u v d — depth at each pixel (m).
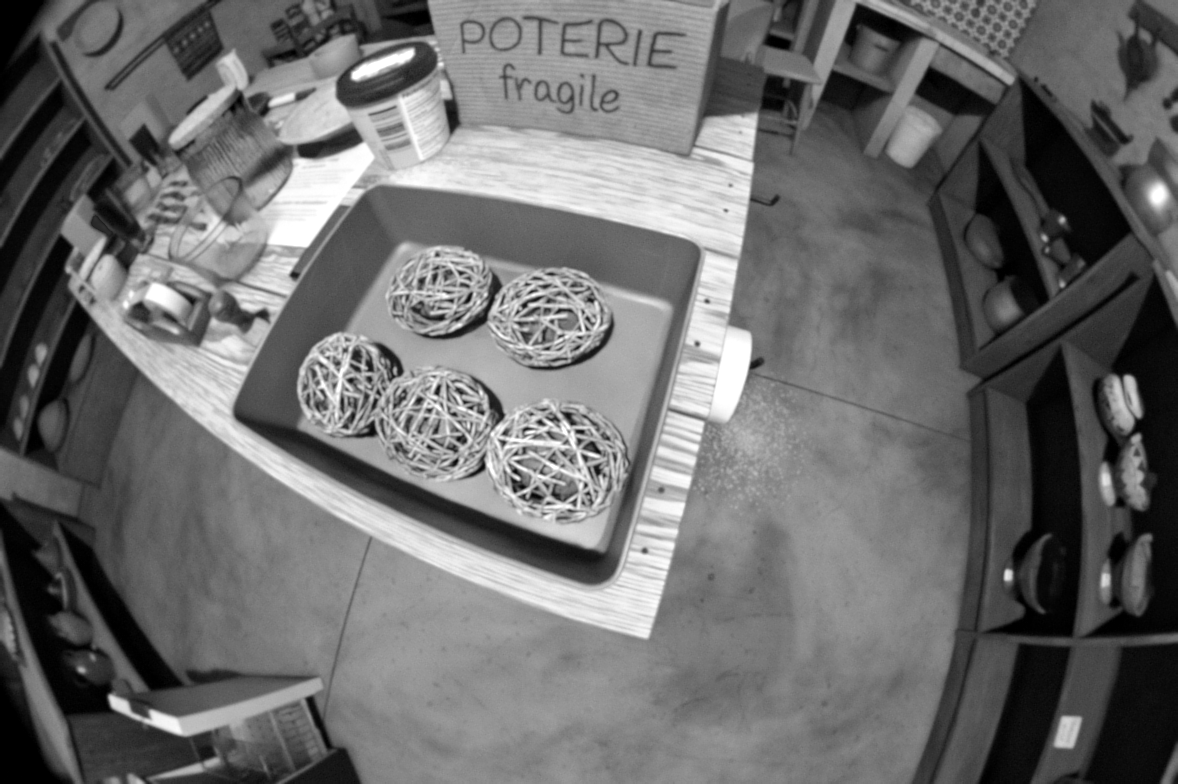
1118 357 0.659
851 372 1.231
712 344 0.292
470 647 0.878
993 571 0.851
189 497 0.934
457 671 0.848
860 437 1.143
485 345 0.281
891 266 1.437
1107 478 0.557
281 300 0.297
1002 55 1.121
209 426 0.245
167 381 0.258
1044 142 0.976
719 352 0.290
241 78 0.521
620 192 0.352
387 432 0.216
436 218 0.281
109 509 0.824
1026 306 1.135
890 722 0.782
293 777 0.458
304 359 0.243
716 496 1.065
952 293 1.389
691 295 0.224
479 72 0.329
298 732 0.625
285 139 0.335
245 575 0.868
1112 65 0.426
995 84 1.060
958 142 1.637
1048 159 0.988
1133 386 0.551
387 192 0.265
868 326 1.308
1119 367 0.666
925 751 0.712
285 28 1.278
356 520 0.230
